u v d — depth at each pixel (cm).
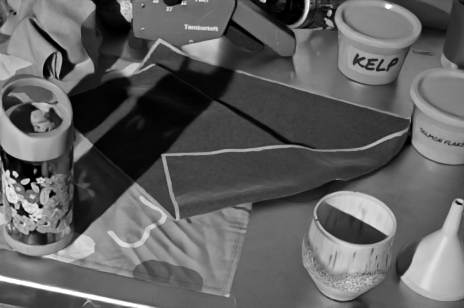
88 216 105.1
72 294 96.6
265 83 130.2
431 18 147.6
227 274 101.0
